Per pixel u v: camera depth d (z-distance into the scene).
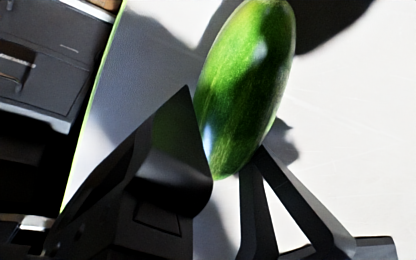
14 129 0.571
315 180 0.209
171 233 0.059
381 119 0.186
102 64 0.121
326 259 0.104
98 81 0.125
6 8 0.698
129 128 0.145
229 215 0.214
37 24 0.731
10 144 0.549
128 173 0.058
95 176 0.080
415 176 0.243
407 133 0.202
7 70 0.583
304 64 0.148
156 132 0.067
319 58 0.148
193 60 0.132
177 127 0.081
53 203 0.935
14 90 0.561
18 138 0.569
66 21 0.817
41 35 0.714
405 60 0.162
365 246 0.284
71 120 0.608
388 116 0.186
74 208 0.072
